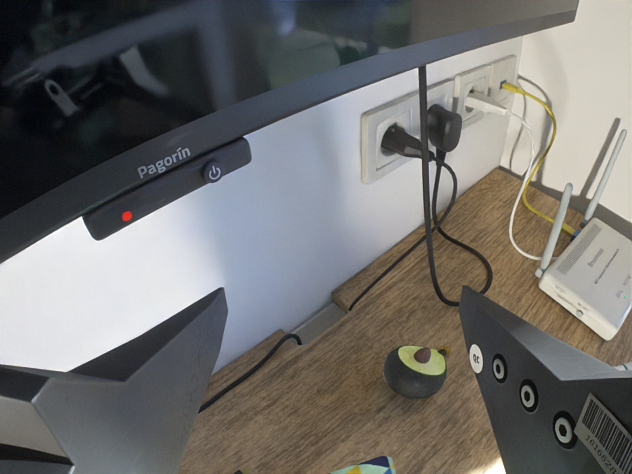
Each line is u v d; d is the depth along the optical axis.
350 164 0.383
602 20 0.393
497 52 0.470
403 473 0.310
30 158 0.095
